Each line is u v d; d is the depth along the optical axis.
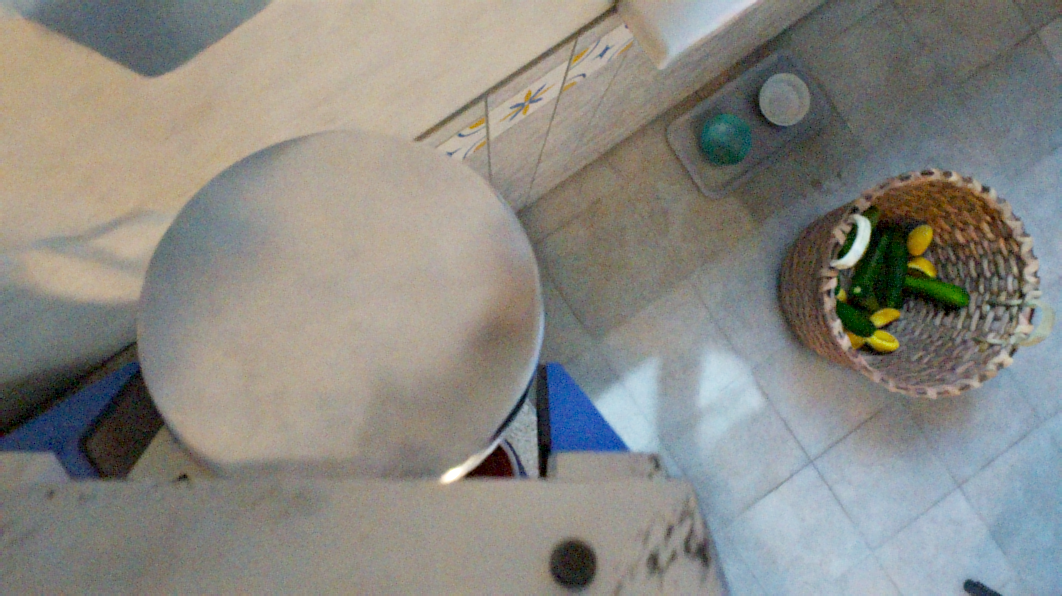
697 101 1.465
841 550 1.487
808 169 1.485
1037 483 1.525
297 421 0.112
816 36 1.487
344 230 0.124
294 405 0.112
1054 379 1.530
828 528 1.485
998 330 1.240
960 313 1.344
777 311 1.478
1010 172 1.523
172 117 0.262
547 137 0.810
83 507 0.076
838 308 1.374
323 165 0.127
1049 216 1.530
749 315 1.472
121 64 0.215
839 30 1.492
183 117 0.267
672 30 0.467
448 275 0.125
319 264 0.121
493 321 0.124
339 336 0.117
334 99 0.341
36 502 0.077
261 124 0.316
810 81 1.473
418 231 0.127
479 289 0.125
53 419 0.112
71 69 0.203
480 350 0.122
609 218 1.448
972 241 1.300
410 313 0.121
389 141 0.131
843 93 1.492
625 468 0.101
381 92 0.372
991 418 1.517
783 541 1.476
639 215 1.453
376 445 0.113
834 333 1.157
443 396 0.118
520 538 0.074
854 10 1.495
